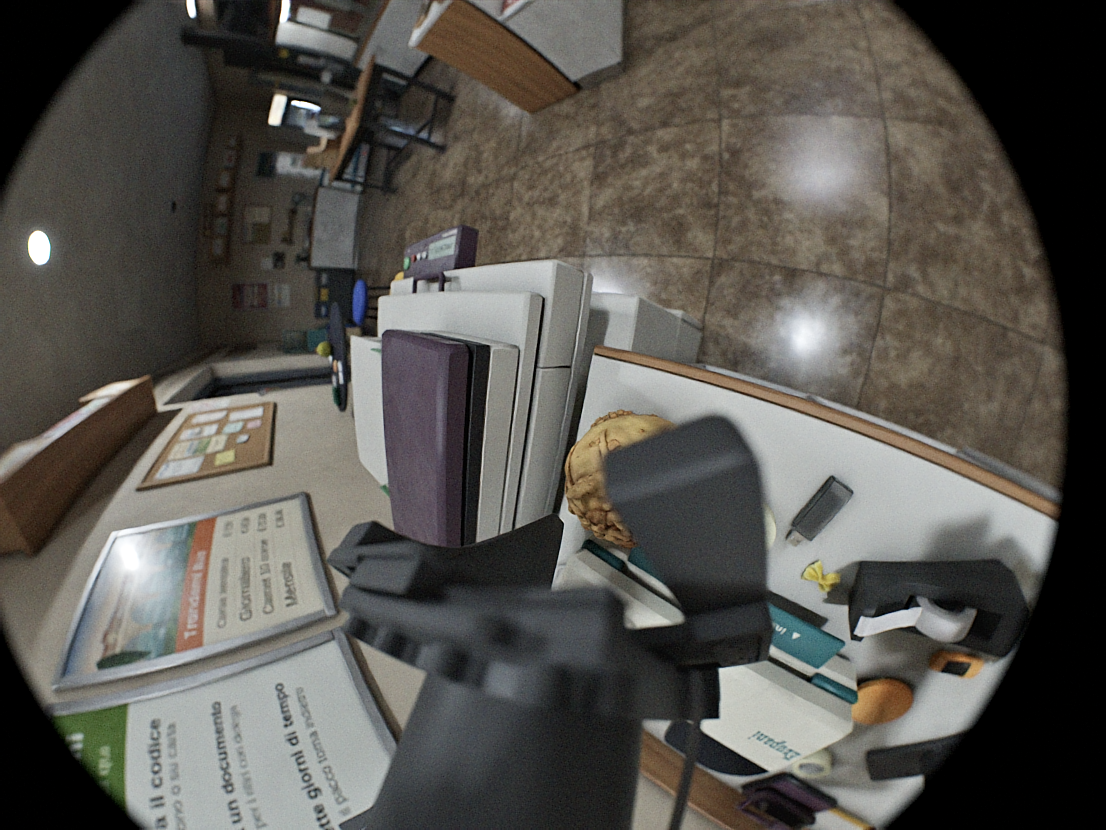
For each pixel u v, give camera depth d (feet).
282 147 10.216
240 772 0.444
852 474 0.474
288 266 13.529
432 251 1.800
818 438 0.550
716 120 2.143
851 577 0.449
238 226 10.548
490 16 1.921
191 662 0.824
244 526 2.062
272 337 14.249
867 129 0.932
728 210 2.461
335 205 12.820
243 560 1.719
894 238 1.166
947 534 0.233
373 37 4.998
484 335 1.169
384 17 4.205
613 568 0.932
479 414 0.979
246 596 1.441
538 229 4.709
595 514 0.685
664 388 0.907
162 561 1.308
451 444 0.934
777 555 0.641
